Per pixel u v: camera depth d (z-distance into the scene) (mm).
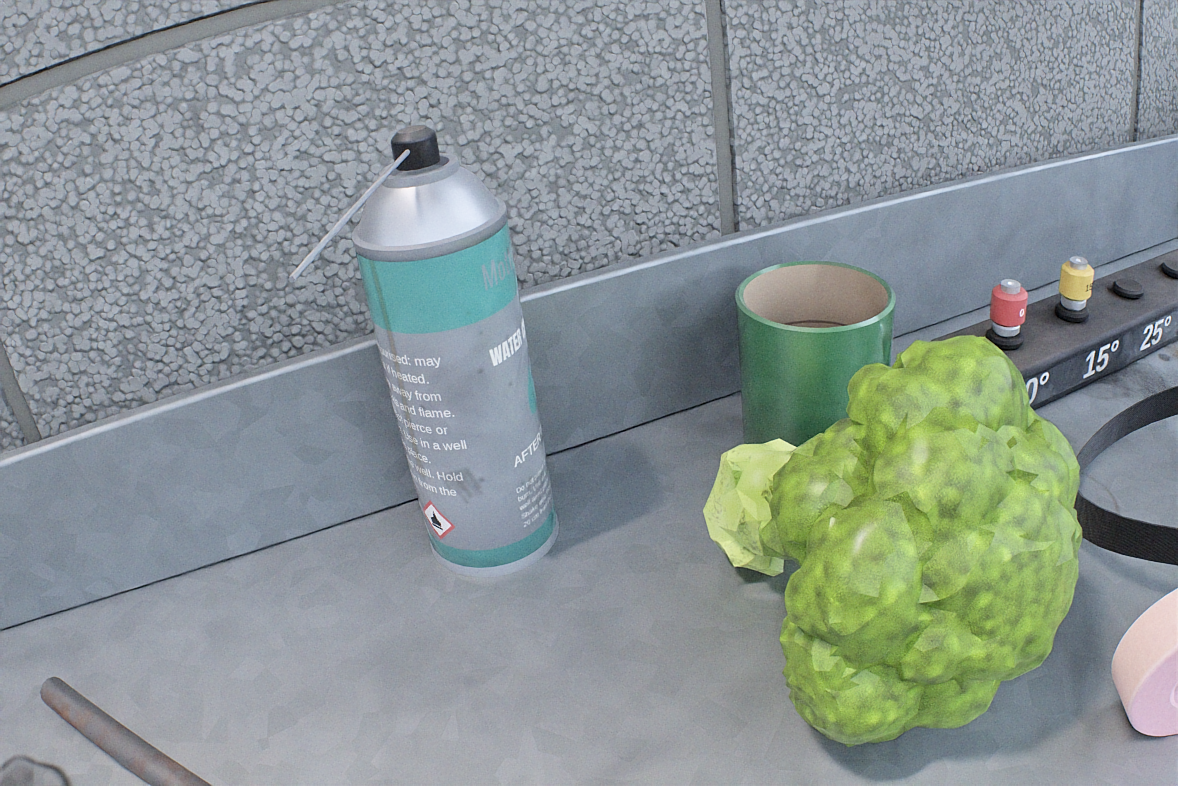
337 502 470
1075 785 286
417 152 347
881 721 283
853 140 582
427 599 422
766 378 444
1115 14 631
